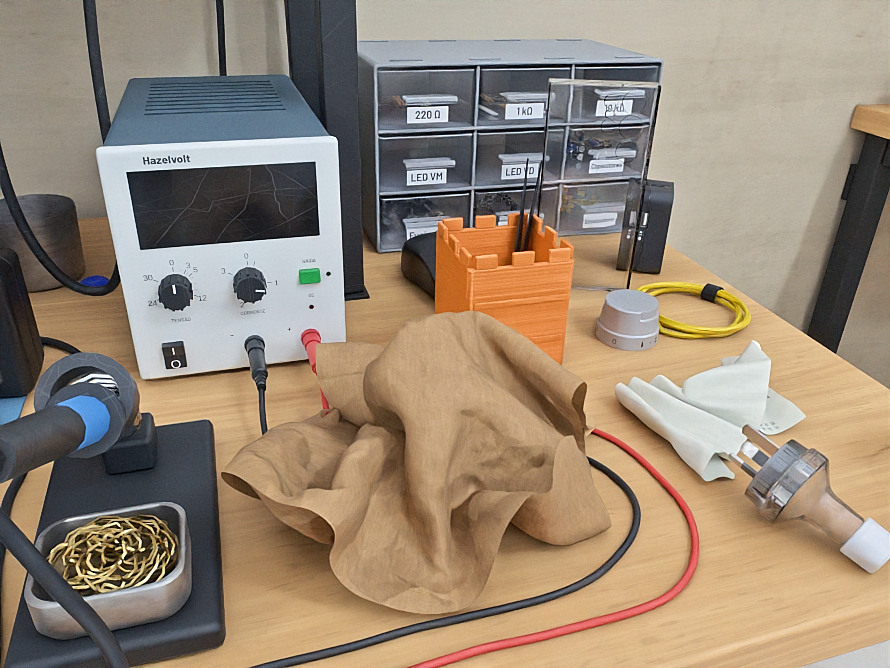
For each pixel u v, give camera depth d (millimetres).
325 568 334
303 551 343
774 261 1049
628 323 514
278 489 293
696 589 329
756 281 1056
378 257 660
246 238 437
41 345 471
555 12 787
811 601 325
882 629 334
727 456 406
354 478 307
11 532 180
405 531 340
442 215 720
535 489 348
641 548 351
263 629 304
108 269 621
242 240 437
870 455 421
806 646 320
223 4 673
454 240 455
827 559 347
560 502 323
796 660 323
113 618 275
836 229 1055
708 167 939
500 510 310
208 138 421
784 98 925
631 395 442
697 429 429
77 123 701
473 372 347
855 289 1058
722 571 339
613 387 478
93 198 737
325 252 457
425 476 324
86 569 285
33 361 447
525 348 374
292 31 660
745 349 479
